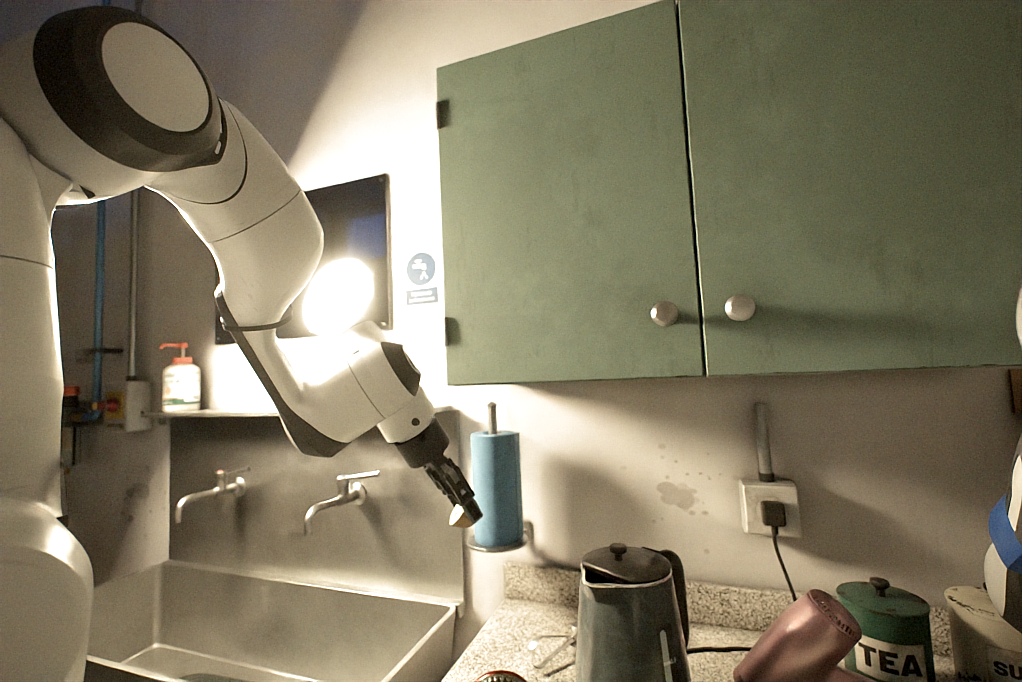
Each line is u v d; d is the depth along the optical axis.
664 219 0.688
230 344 1.387
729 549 0.899
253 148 0.444
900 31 0.600
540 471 1.037
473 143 0.806
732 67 0.668
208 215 0.440
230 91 1.449
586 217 0.729
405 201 1.202
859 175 0.606
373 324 0.710
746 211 0.650
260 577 1.245
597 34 0.740
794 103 0.637
